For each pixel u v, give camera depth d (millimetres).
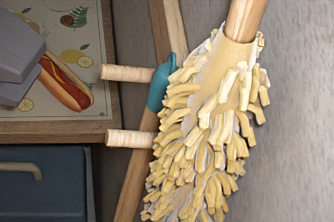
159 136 382
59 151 1407
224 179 389
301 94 335
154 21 660
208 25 517
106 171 1284
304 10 330
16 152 1389
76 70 1058
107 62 1079
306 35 328
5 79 718
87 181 1563
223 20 475
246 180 426
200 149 361
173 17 602
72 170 1383
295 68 343
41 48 740
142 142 538
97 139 1005
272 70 377
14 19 740
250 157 417
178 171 376
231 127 338
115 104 1028
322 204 310
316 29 316
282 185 362
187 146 357
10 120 980
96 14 1142
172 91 342
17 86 758
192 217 403
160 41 629
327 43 304
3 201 1313
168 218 425
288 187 353
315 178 318
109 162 1229
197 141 355
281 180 364
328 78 303
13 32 730
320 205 312
